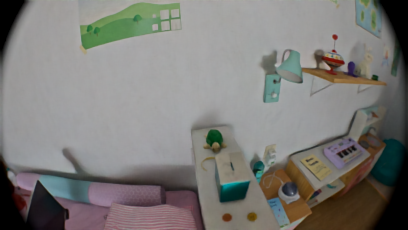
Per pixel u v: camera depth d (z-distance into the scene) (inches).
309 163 30.85
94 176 30.47
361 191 37.08
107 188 26.37
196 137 24.32
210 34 21.11
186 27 20.17
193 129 27.93
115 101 23.42
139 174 31.43
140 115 25.25
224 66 23.64
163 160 30.31
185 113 26.30
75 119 23.37
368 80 20.41
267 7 19.77
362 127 31.65
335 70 26.75
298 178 30.99
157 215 18.23
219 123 28.15
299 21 21.14
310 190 25.94
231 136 24.11
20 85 17.03
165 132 27.41
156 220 17.40
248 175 12.41
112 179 31.43
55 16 14.29
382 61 27.93
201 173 17.36
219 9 19.44
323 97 29.57
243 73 24.56
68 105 21.90
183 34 20.59
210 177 16.72
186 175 33.20
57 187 23.55
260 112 28.44
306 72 24.26
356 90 30.98
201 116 26.99
